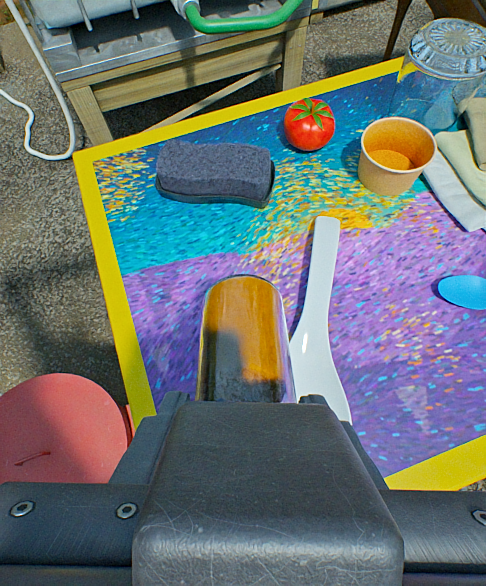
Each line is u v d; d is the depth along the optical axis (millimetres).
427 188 406
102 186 428
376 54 2043
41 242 1610
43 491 79
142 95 1546
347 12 2219
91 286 1508
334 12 2224
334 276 366
